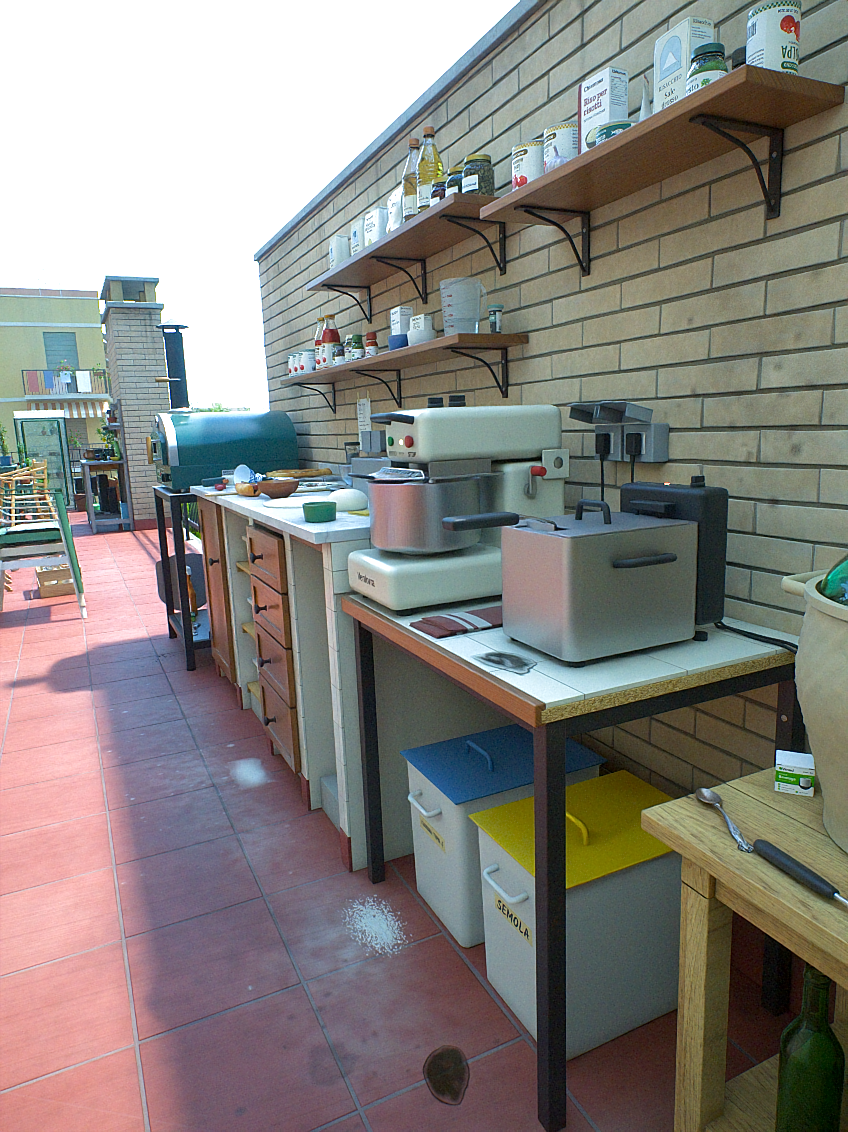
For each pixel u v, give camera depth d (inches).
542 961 45.40
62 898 73.62
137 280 338.82
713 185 54.31
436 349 79.81
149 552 288.58
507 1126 47.99
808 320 48.86
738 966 60.52
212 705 124.10
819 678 34.26
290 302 150.30
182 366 144.98
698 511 49.76
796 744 51.82
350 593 71.24
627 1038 54.40
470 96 82.05
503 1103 49.62
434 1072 52.15
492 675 46.53
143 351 345.13
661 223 59.23
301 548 83.18
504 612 52.92
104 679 139.59
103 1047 55.46
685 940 40.71
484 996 58.92
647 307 61.93
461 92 83.58
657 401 61.89
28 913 71.50
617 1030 54.21
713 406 56.65
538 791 43.53
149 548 298.77
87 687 135.51
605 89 56.35
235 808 89.87
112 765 102.95
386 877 74.94
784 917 32.58
